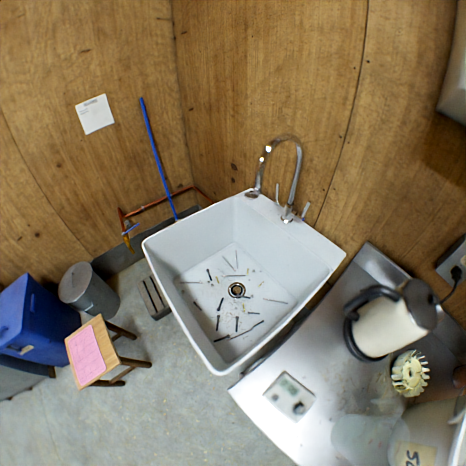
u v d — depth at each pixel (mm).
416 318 188
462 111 72
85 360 579
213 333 670
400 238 368
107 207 1090
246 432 671
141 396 793
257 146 681
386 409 209
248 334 666
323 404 261
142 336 1100
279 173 665
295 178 538
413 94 175
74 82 468
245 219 826
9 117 294
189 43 572
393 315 237
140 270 1516
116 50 492
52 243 878
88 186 904
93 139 759
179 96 936
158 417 708
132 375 887
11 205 529
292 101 440
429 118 175
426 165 233
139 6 349
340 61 255
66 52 318
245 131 686
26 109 353
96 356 608
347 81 279
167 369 951
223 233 911
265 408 272
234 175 934
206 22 418
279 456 536
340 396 267
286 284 778
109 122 764
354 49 207
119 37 442
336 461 152
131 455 469
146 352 1019
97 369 563
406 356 266
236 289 810
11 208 536
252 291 805
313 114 415
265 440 625
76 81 472
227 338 655
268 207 743
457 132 134
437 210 247
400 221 351
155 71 723
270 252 776
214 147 949
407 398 206
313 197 587
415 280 236
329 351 350
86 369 548
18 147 426
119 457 433
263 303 761
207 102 768
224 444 613
